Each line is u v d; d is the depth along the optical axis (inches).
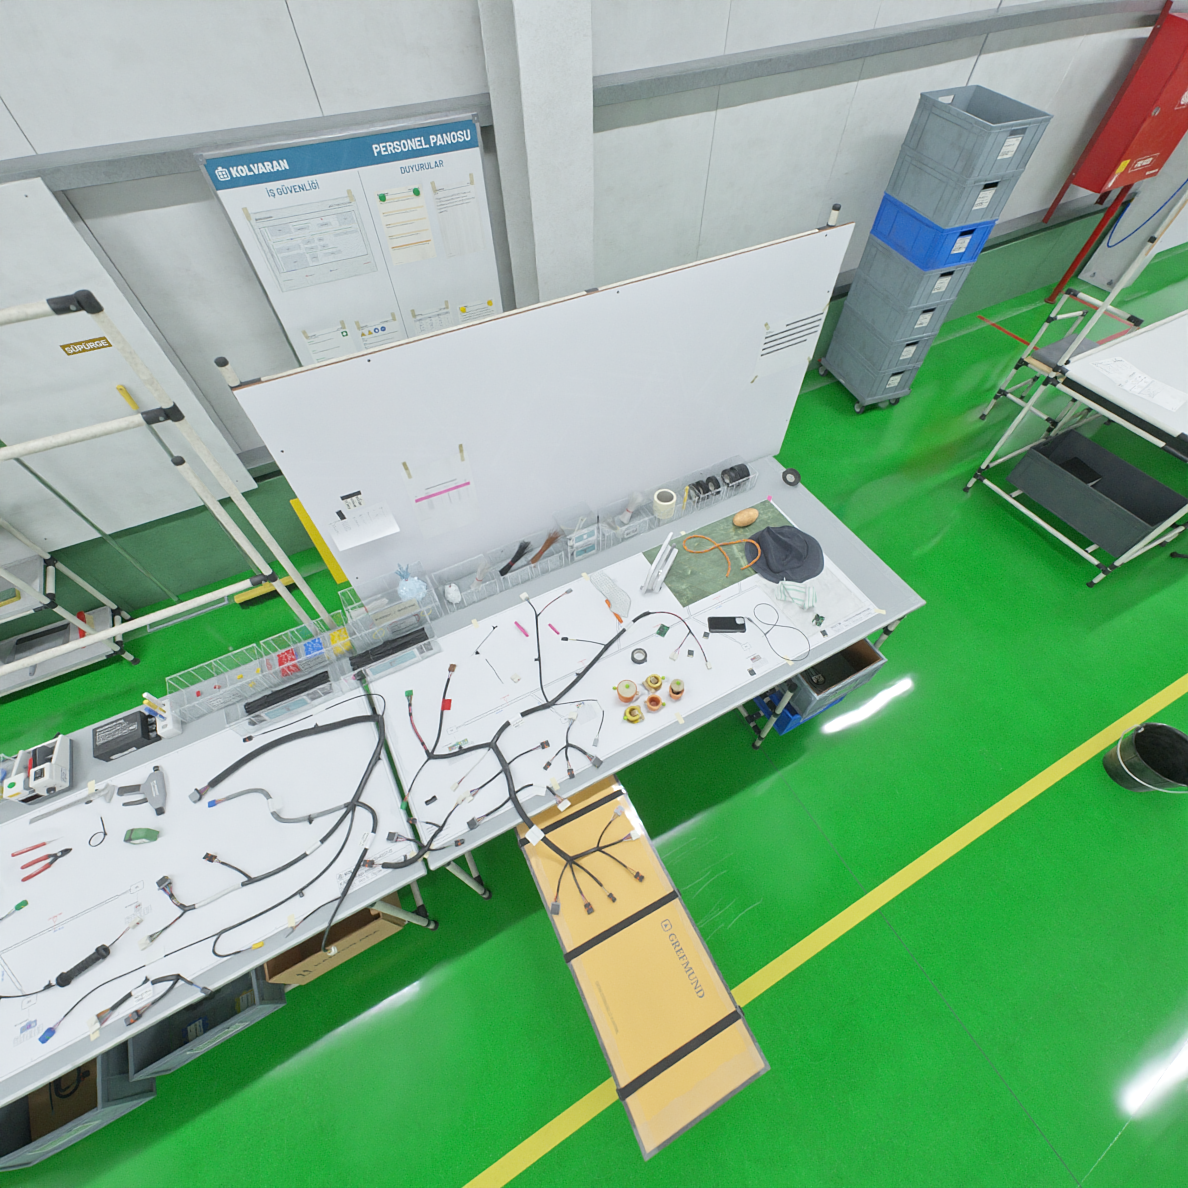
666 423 92.62
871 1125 83.49
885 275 152.30
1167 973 94.46
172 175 87.84
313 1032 89.25
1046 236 199.60
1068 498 140.00
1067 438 148.60
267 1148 82.02
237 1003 85.54
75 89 77.63
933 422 175.61
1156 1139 82.95
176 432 107.92
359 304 106.72
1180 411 118.52
